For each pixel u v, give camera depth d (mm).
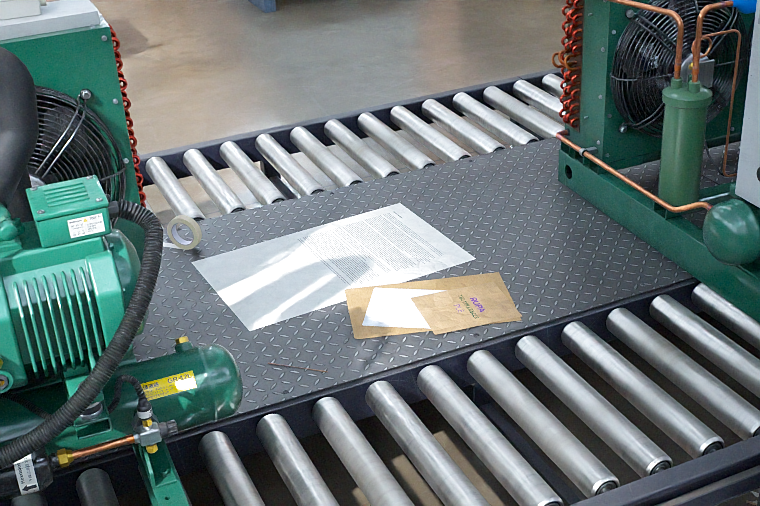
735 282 2273
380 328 2287
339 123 3331
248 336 2287
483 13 5233
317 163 3137
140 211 1639
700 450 1913
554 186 2861
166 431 1709
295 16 5347
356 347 2230
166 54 4909
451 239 2627
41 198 1613
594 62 2611
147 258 1617
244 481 1878
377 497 1837
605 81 2585
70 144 2095
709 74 2553
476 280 2444
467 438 1987
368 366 2167
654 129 2698
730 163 2934
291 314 2356
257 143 3266
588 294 2369
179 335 2304
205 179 3028
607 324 2310
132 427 1761
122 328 1590
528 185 2874
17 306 1565
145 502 2243
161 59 4848
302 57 4774
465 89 3563
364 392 2140
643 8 2354
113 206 1629
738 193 2199
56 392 1746
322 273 2510
